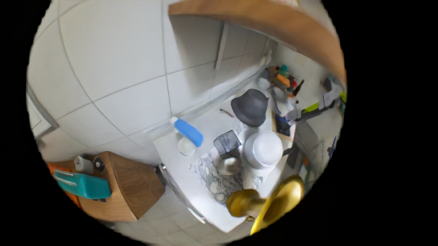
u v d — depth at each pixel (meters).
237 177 0.235
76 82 0.102
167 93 0.272
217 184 0.226
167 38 0.175
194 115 0.426
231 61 0.369
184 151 0.255
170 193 0.616
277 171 0.191
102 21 0.086
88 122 0.156
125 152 0.339
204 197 0.186
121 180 0.200
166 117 0.344
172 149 0.345
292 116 0.293
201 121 0.458
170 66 0.223
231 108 0.522
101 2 0.063
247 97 0.441
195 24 0.186
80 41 0.076
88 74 0.115
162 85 0.244
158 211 0.388
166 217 0.327
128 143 0.310
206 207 0.148
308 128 0.527
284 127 0.338
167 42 0.181
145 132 0.328
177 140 0.378
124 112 0.219
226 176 0.248
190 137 0.178
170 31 0.169
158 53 0.185
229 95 0.556
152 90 0.234
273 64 1.143
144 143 0.378
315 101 0.492
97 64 0.120
